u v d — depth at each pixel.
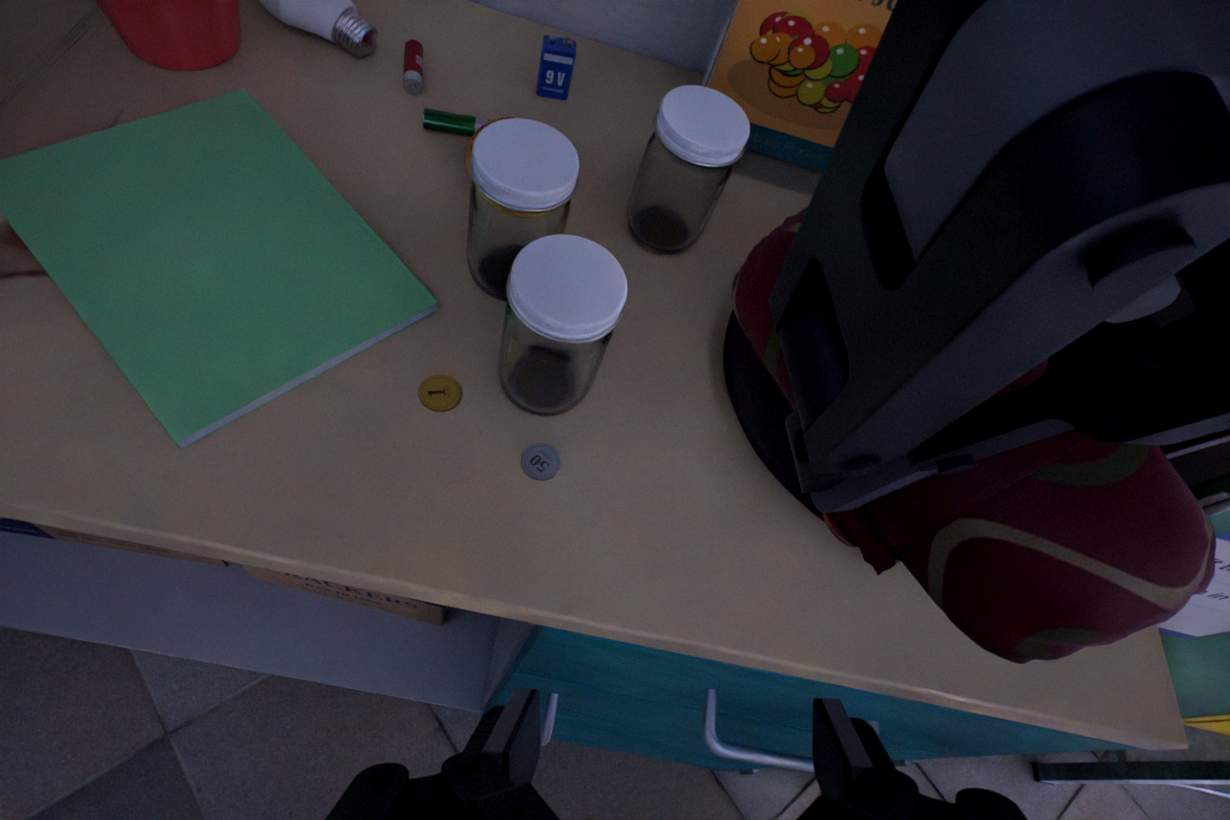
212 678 1.090
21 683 1.036
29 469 0.357
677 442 0.451
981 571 0.124
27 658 1.051
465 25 0.599
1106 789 1.336
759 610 0.410
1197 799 1.369
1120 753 1.193
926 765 1.279
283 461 0.388
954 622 0.137
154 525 0.358
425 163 0.515
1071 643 0.119
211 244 0.431
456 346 0.448
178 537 0.358
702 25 0.610
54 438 0.367
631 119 0.590
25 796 0.978
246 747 1.059
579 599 0.389
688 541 0.420
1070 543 0.115
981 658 0.428
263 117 0.488
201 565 1.063
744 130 0.444
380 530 0.382
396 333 0.442
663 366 0.477
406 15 0.588
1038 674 0.431
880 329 0.061
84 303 0.395
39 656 1.055
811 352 0.086
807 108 0.563
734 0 0.523
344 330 0.424
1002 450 0.095
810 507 0.424
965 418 0.088
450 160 0.522
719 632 0.398
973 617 0.129
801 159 0.601
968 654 0.427
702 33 0.616
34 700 1.030
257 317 0.415
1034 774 1.313
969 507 0.122
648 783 1.160
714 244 0.543
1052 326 0.051
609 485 0.426
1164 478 0.116
